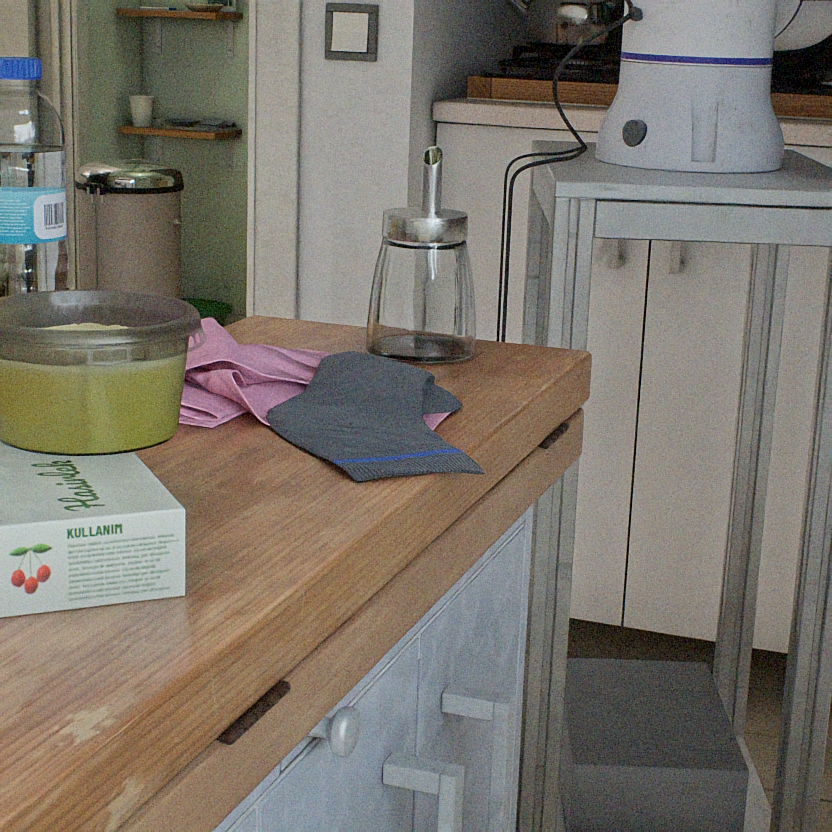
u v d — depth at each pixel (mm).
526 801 1686
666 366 2441
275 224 2471
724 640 2051
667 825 1766
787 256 1923
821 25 1806
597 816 1765
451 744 940
